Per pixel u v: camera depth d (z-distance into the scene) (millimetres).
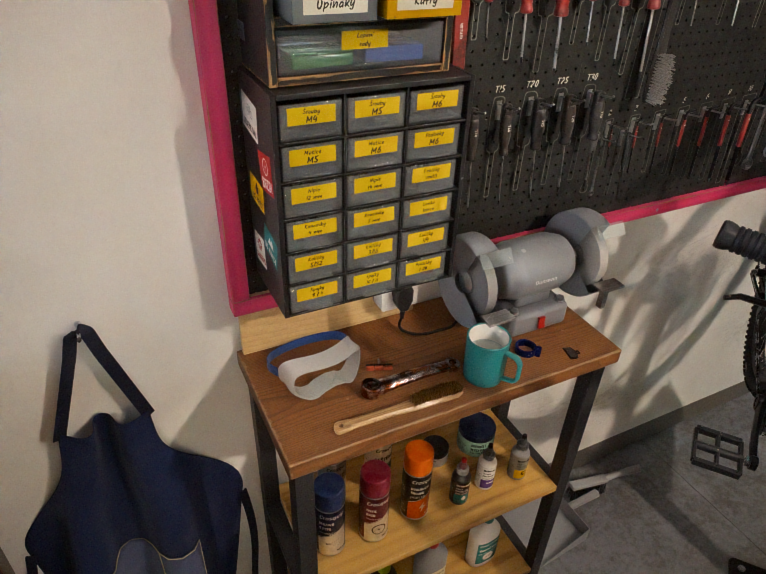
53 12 777
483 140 1172
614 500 2066
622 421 2146
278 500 1420
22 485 1142
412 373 1124
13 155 843
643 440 2296
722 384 2371
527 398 1782
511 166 1240
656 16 1202
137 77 861
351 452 1013
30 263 931
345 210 921
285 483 1452
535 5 1065
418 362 1181
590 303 1668
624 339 1852
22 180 864
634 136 1303
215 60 861
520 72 1126
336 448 996
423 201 980
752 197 1752
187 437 1264
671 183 1510
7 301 946
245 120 915
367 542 1330
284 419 1045
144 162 928
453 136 939
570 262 1228
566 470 1454
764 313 1809
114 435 1160
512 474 1476
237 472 1375
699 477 2160
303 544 1122
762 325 1794
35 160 858
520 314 1232
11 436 1076
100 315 1029
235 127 940
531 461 1533
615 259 1611
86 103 849
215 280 1094
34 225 904
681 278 1813
